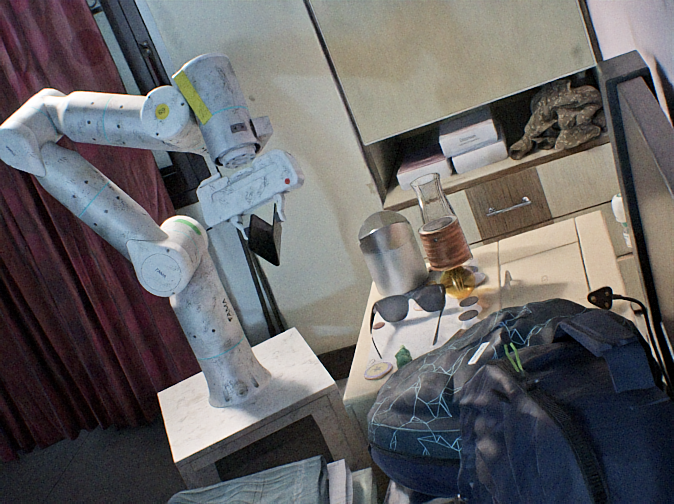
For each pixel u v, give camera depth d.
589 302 1.739
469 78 2.808
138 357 3.417
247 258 3.264
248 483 1.634
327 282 3.113
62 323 3.357
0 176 3.186
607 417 0.812
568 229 2.130
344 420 2.229
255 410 2.228
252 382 2.314
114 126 2.018
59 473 3.398
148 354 3.369
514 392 0.876
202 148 1.975
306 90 2.888
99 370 3.417
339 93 2.884
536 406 0.843
